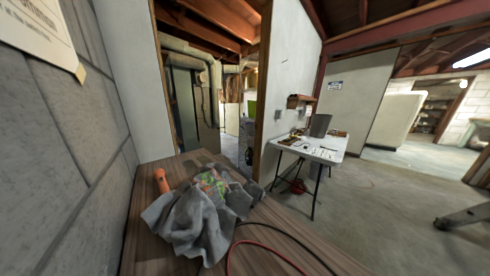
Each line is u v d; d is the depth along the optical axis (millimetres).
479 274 648
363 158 2259
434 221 948
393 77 3472
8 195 61
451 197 1250
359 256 764
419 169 1841
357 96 2146
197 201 188
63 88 128
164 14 1207
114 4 330
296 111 1562
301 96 1205
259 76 986
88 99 179
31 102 87
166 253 160
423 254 761
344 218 1037
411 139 3588
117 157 246
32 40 93
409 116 2335
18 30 82
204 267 146
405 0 1167
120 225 183
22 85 82
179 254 152
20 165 70
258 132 1112
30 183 73
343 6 1270
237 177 338
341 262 150
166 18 1227
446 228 883
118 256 154
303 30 1165
